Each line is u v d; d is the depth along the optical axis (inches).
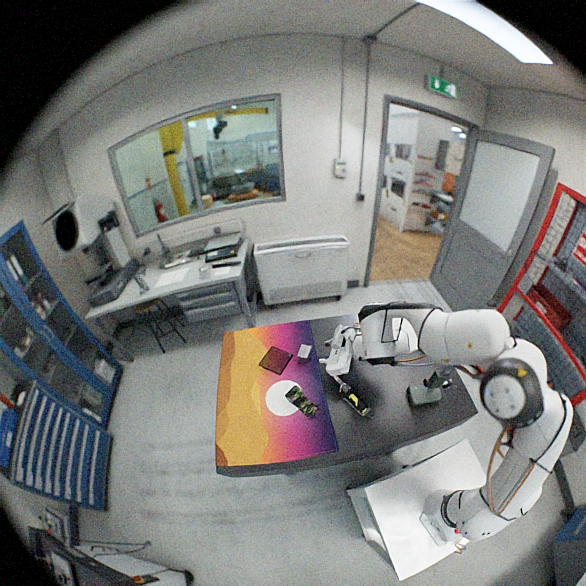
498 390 9.63
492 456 10.37
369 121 47.61
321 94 38.76
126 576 10.72
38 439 16.56
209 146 204.36
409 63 28.77
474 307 79.34
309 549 37.63
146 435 53.18
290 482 49.71
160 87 21.28
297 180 61.23
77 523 21.64
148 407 59.95
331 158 57.05
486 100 35.17
